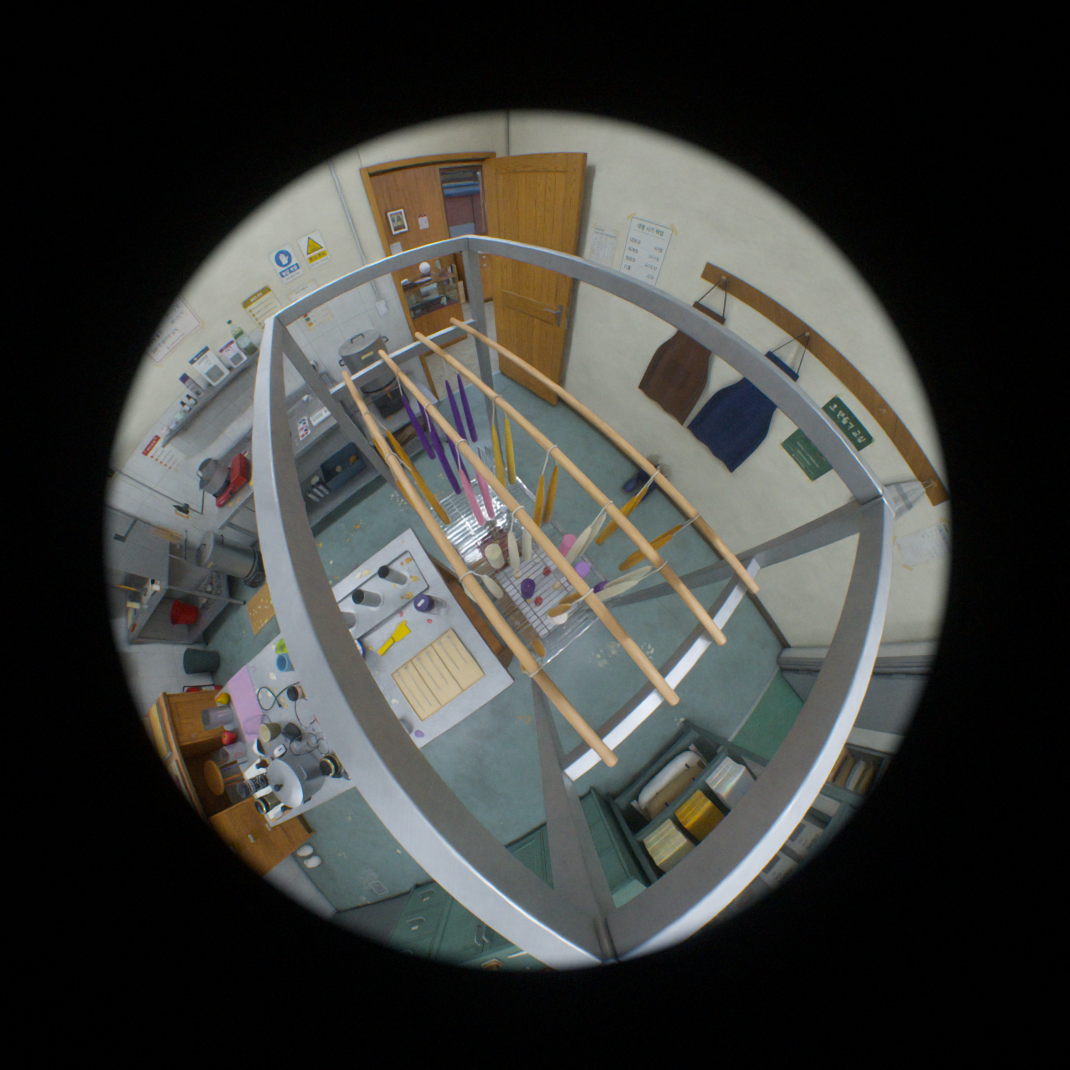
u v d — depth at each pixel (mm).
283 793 499
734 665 1595
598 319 1468
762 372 180
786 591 1404
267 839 677
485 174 835
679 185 476
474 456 349
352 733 74
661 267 886
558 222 951
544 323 1725
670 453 1775
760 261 519
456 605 951
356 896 815
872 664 74
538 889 62
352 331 1342
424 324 2460
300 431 1302
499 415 2411
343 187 526
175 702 733
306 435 1286
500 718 1515
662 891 57
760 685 1518
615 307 1298
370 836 1099
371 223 803
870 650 77
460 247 354
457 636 904
